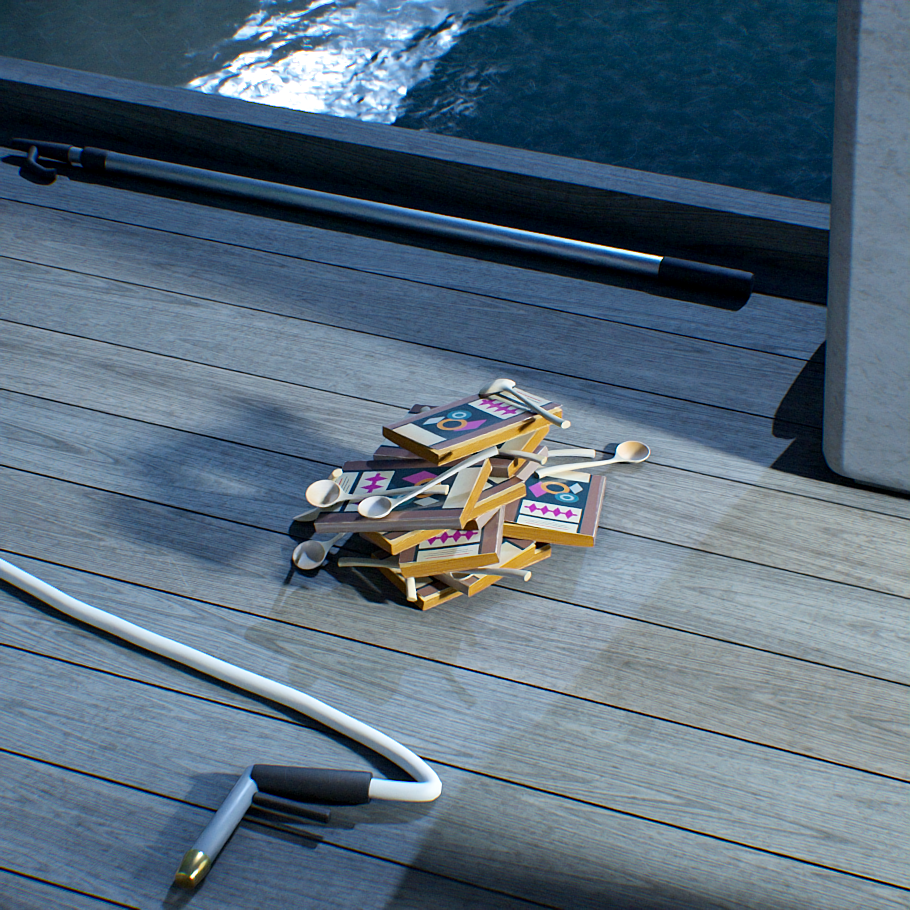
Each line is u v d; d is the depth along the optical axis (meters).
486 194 3.222
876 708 2.353
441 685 2.384
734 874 2.157
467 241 3.156
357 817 2.222
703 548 2.580
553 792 2.251
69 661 2.418
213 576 2.539
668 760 2.289
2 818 2.222
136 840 2.196
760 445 2.749
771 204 3.105
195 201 3.261
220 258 3.126
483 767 2.281
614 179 3.166
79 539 2.596
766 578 2.534
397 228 3.195
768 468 2.710
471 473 2.452
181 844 2.192
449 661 2.417
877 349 2.526
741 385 2.859
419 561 2.435
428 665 2.411
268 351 2.927
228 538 2.597
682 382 2.865
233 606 2.494
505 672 2.402
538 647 2.435
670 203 3.117
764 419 2.796
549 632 2.456
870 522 2.620
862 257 2.459
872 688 2.379
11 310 3.013
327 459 2.727
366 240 3.166
